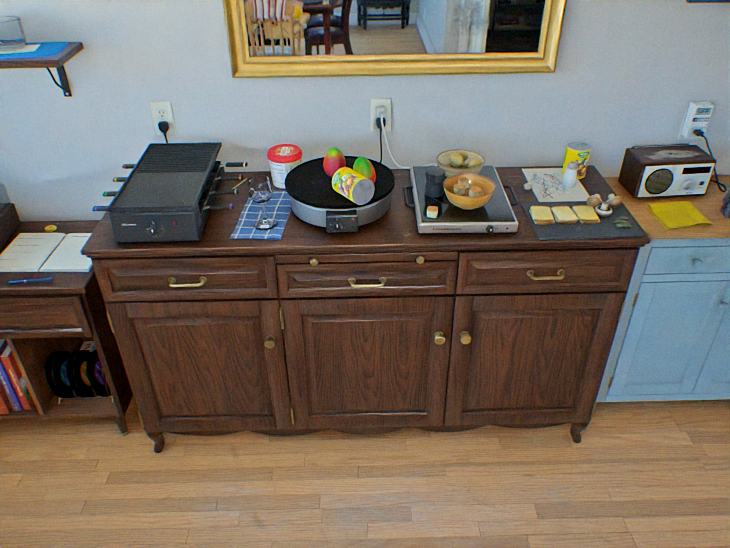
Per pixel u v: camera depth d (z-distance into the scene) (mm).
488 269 1795
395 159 2151
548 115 2072
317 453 2249
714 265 1985
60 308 1919
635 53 1962
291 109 2041
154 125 2058
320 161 1964
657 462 2201
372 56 1928
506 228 1742
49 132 2069
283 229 1799
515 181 2042
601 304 1874
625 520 2015
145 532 1996
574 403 2130
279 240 1752
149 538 1979
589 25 1910
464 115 2066
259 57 1923
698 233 1891
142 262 1753
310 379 2038
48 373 2172
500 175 2080
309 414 2123
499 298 1853
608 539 1961
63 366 2225
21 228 2177
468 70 1945
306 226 1815
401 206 1909
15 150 2102
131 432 2338
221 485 2140
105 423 2375
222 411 2105
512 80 2002
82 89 1989
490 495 2097
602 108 2062
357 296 1851
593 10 1885
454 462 2210
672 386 2293
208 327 1895
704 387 2299
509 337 1944
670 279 2013
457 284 1821
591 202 1852
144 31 1892
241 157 2134
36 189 2187
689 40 1942
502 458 2222
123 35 1898
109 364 2090
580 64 1978
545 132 2106
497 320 1904
